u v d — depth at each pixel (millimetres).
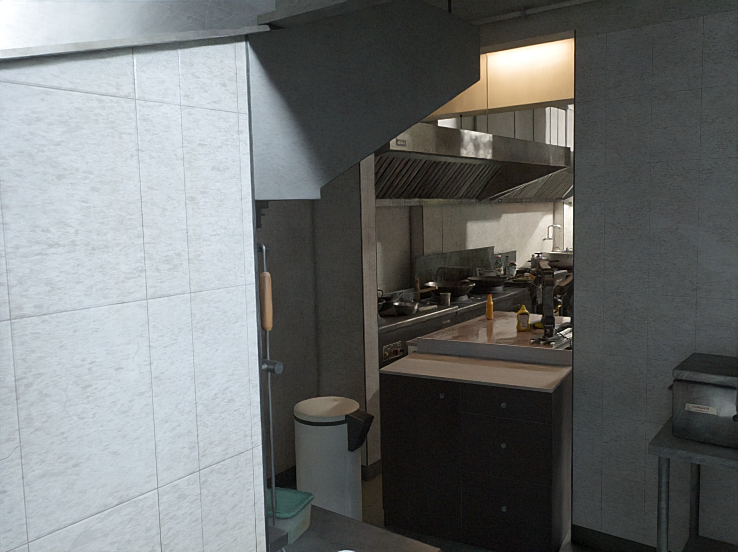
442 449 3267
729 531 2831
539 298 7614
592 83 3010
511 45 3309
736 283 2727
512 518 3122
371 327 4030
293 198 1257
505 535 3148
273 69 1201
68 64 871
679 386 2332
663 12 2801
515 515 3113
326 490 3257
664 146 2848
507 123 6951
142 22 934
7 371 823
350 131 1390
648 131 2882
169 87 999
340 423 3243
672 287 2881
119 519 959
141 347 978
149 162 976
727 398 2236
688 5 2741
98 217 914
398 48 1522
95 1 875
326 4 1016
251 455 1168
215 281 1087
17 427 835
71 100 876
